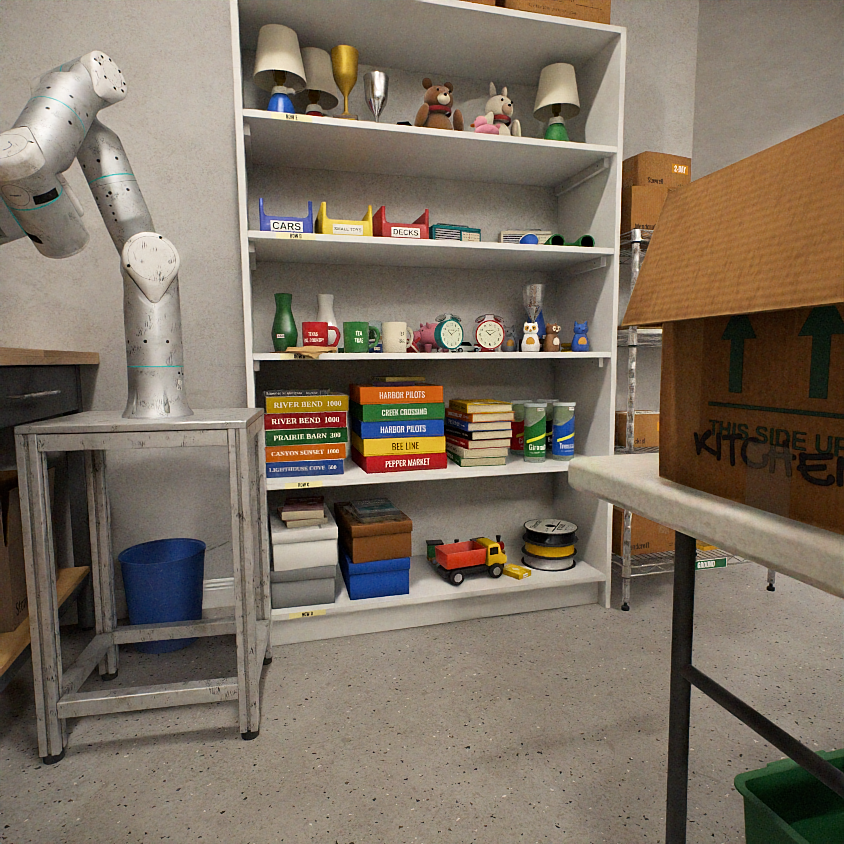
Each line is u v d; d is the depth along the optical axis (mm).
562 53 1967
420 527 2252
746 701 1494
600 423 2036
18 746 1347
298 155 1888
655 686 1562
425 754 1300
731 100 4377
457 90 2122
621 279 2402
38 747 1342
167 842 1073
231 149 1962
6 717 1457
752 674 1620
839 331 445
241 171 1593
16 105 1791
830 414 455
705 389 588
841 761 968
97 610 1588
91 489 1554
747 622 1936
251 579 1315
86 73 1241
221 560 2086
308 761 1281
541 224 2261
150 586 1715
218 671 1655
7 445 1874
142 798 1181
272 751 1315
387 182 2088
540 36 1863
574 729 1383
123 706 1298
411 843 1064
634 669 1647
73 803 1171
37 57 1794
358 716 1439
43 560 1236
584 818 1118
